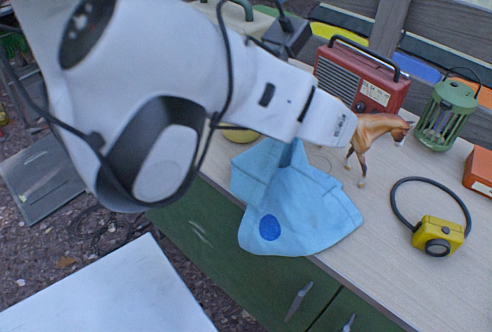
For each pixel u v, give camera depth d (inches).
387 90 22.66
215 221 28.00
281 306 27.58
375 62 24.71
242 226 20.89
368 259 17.61
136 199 9.10
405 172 22.42
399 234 18.68
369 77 23.55
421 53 89.95
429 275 16.53
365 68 23.97
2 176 58.56
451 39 25.42
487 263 16.67
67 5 9.54
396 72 22.06
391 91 22.39
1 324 14.26
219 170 23.12
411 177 21.65
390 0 25.76
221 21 9.37
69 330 14.28
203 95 9.81
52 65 10.54
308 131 11.86
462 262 16.90
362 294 16.41
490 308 14.72
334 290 19.68
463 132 28.67
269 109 10.61
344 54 25.62
